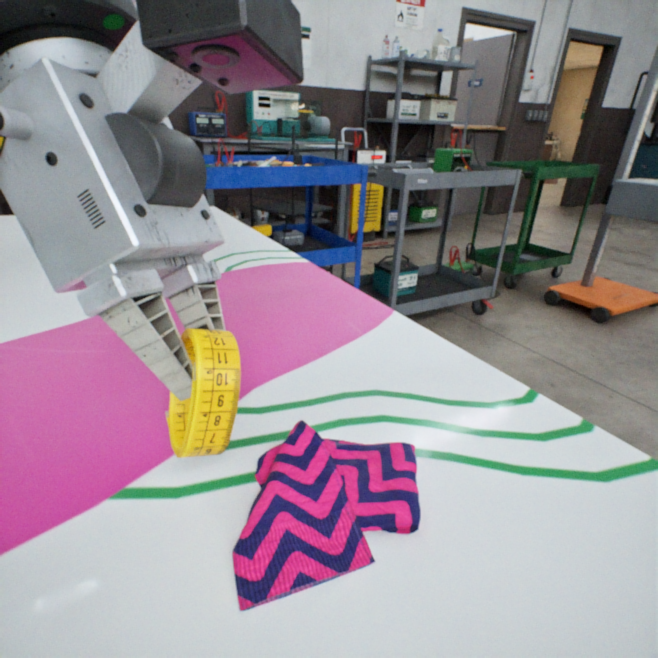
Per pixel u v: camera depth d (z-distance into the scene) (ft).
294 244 7.353
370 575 0.676
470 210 19.059
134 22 0.707
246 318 1.516
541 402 1.120
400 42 14.104
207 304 0.852
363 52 13.616
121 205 0.623
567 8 17.003
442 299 8.087
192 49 0.585
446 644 0.594
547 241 15.124
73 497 0.792
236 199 13.346
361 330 1.464
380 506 0.766
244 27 0.538
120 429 0.962
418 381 1.187
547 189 28.006
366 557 0.693
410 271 8.506
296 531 0.714
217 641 0.586
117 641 0.584
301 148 8.456
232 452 0.908
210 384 0.650
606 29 18.461
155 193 0.668
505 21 15.808
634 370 7.157
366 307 1.649
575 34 17.709
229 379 0.665
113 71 0.670
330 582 0.663
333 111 13.844
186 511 0.770
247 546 0.680
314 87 13.259
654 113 19.105
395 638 0.598
